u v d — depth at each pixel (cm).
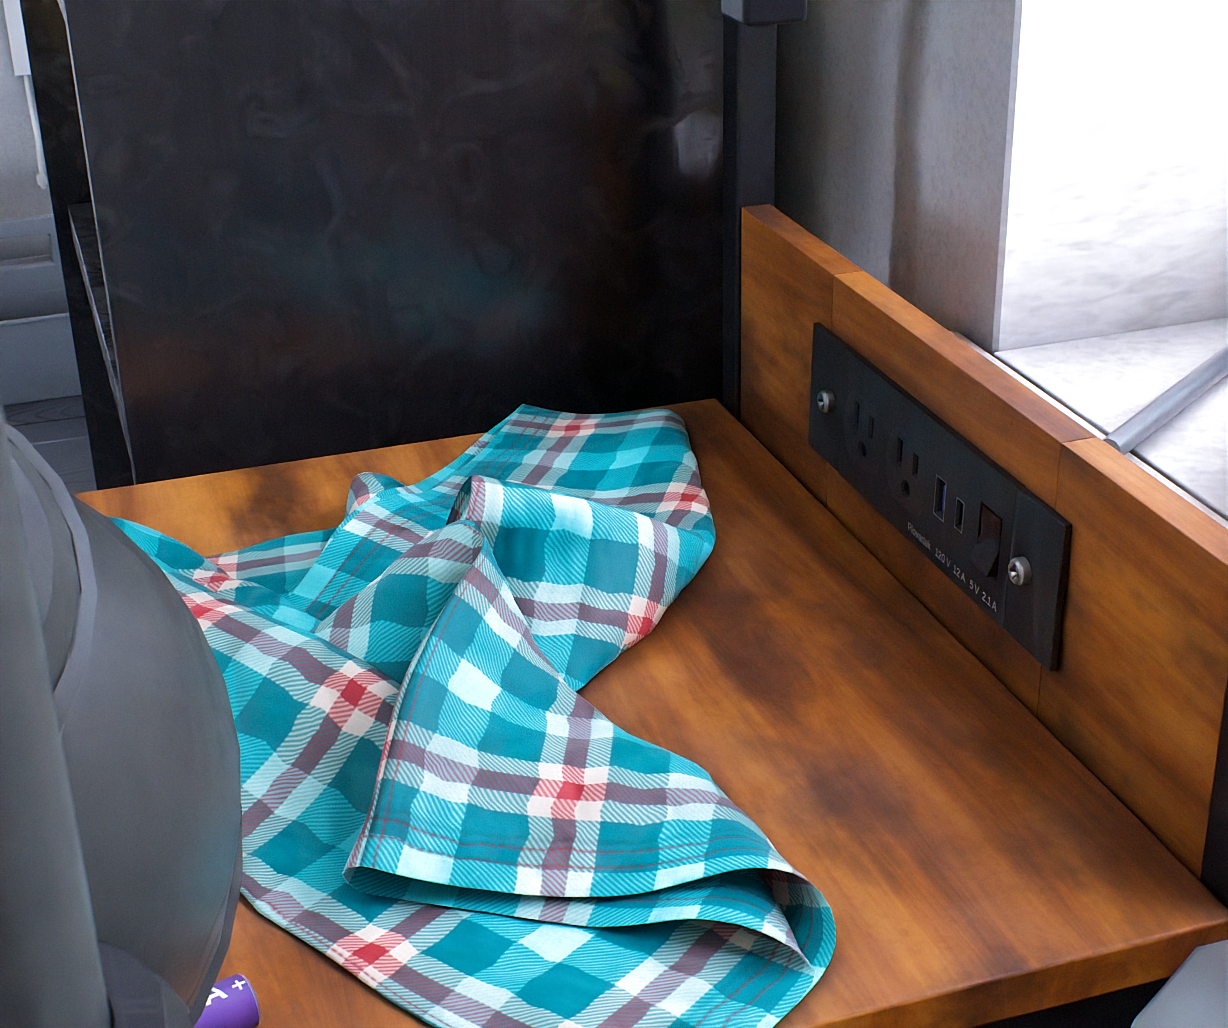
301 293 84.5
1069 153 75.4
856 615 69.0
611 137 86.1
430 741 56.5
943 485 67.0
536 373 89.8
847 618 68.8
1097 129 75.4
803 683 64.8
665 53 85.2
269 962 52.3
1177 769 55.6
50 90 152.5
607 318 89.8
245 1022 49.1
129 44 77.8
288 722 59.3
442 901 53.9
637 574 66.9
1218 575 52.0
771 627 68.3
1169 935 52.6
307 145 81.8
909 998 50.5
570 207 86.8
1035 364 76.7
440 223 85.2
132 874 33.9
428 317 86.9
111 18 77.1
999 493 62.7
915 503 68.8
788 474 79.8
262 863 55.9
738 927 52.8
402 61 81.6
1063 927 52.9
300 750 58.9
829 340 74.0
